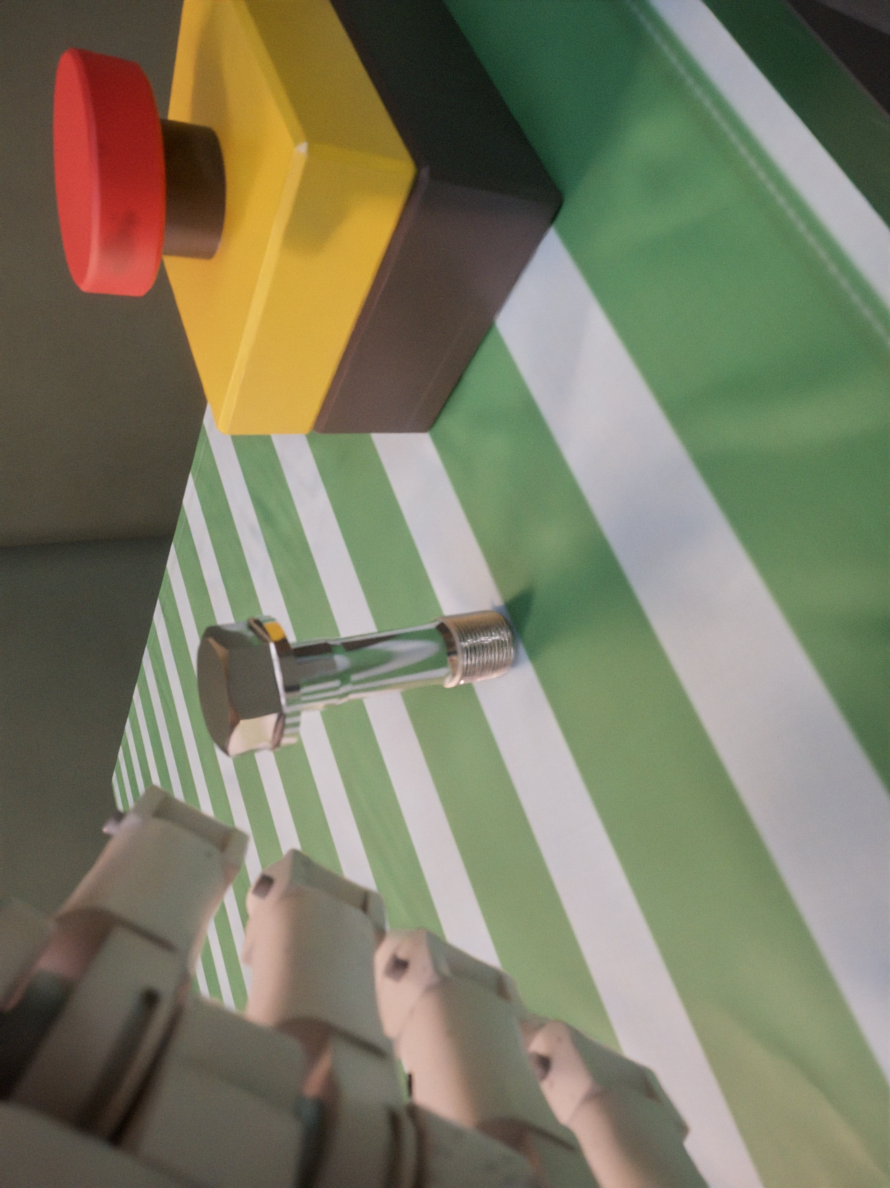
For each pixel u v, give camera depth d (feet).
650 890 0.504
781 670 0.404
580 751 0.545
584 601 0.524
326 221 0.442
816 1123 0.419
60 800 3.007
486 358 0.582
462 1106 0.239
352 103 0.440
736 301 0.401
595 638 0.519
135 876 0.243
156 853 0.266
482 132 0.487
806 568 0.386
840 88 0.425
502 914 0.654
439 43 0.527
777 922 0.425
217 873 0.286
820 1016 0.409
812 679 0.390
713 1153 0.485
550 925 0.599
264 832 1.179
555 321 0.515
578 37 0.469
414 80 0.485
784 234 0.375
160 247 0.473
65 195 0.506
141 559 3.657
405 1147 0.185
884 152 0.396
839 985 0.398
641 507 0.472
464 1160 0.187
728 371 0.410
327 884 0.338
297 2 0.473
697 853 0.467
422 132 0.456
